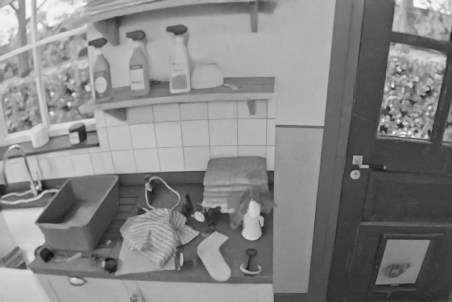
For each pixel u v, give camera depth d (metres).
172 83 1.132
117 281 1.202
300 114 1.495
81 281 1.172
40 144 1.432
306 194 1.764
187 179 1.631
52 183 1.535
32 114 3.269
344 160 1.657
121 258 1.208
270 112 1.471
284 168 1.662
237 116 1.469
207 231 1.363
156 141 1.500
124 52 1.205
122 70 1.257
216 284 1.240
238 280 1.212
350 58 1.342
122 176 1.576
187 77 1.134
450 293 2.368
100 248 1.248
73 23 0.868
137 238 1.243
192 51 1.259
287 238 1.934
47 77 3.076
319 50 1.313
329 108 1.470
